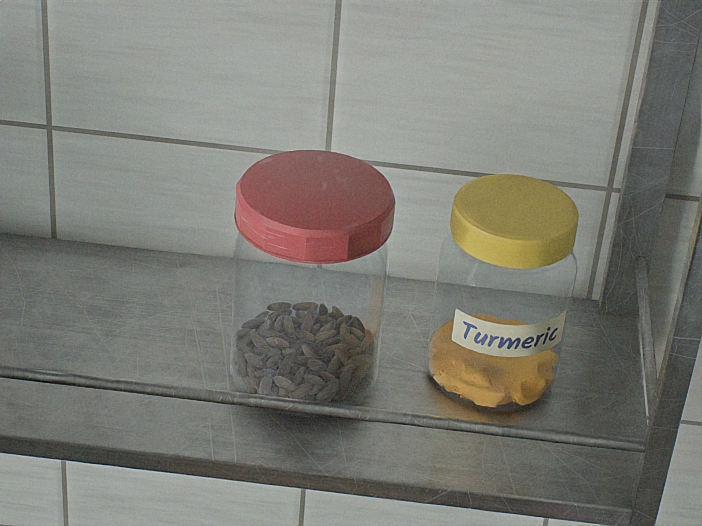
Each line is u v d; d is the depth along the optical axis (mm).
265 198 732
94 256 877
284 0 796
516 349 767
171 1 802
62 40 821
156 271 870
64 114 845
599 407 800
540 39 794
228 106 833
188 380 794
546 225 747
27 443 752
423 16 793
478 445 769
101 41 819
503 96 814
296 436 765
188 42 814
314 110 829
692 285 664
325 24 801
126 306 842
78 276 861
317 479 747
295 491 981
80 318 830
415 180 847
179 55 819
